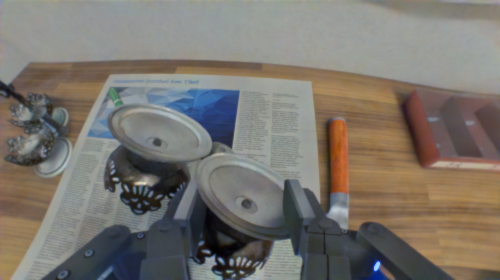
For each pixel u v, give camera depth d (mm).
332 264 54
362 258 71
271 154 286
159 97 333
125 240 69
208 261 222
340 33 300
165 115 163
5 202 244
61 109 320
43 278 50
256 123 309
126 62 378
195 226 95
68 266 54
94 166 274
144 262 54
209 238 113
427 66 320
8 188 254
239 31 319
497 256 215
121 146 139
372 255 66
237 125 308
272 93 336
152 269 52
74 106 328
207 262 221
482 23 247
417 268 54
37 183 259
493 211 241
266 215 121
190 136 156
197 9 289
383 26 275
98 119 314
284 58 357
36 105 244
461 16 242
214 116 315
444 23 253
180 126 162
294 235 94
